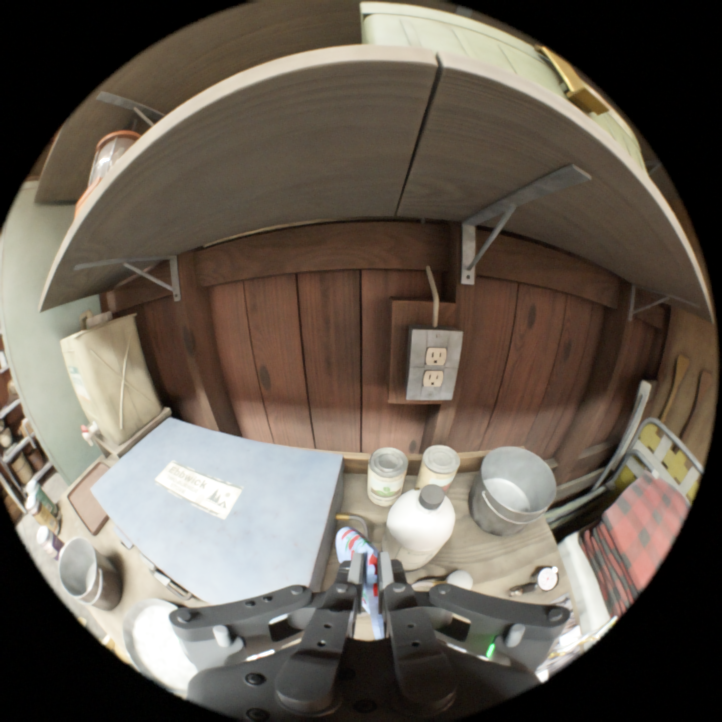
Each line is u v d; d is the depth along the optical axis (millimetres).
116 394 319
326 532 254
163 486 264
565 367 416
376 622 63
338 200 222
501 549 242
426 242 336
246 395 574
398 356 379
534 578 149
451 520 212
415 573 245
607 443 466
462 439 539
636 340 307
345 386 519
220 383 542
